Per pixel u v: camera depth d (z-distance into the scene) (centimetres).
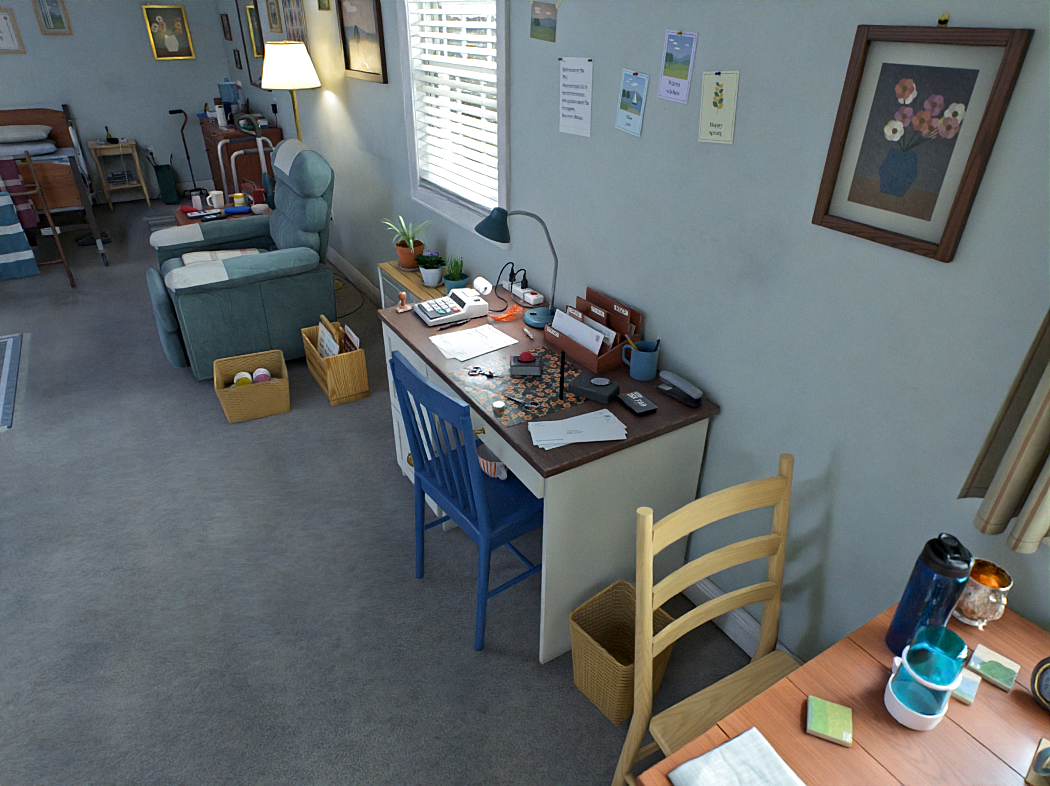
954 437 130.8
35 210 446.1
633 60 179.7
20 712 183.6
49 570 230.1
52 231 452.6
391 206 370.0
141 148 661.0
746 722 102.1
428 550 239.2
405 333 223.6
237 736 177.7
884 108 125.4
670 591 129.2
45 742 176.1
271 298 333.3
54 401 329.3
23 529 248.2
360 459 287.6
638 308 205.4
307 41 420.9
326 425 311.0
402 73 306.6
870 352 141.7
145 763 171.3
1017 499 110.1
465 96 270.0
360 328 406.1
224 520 252.9
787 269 154.4
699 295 181.2
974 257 119.3
